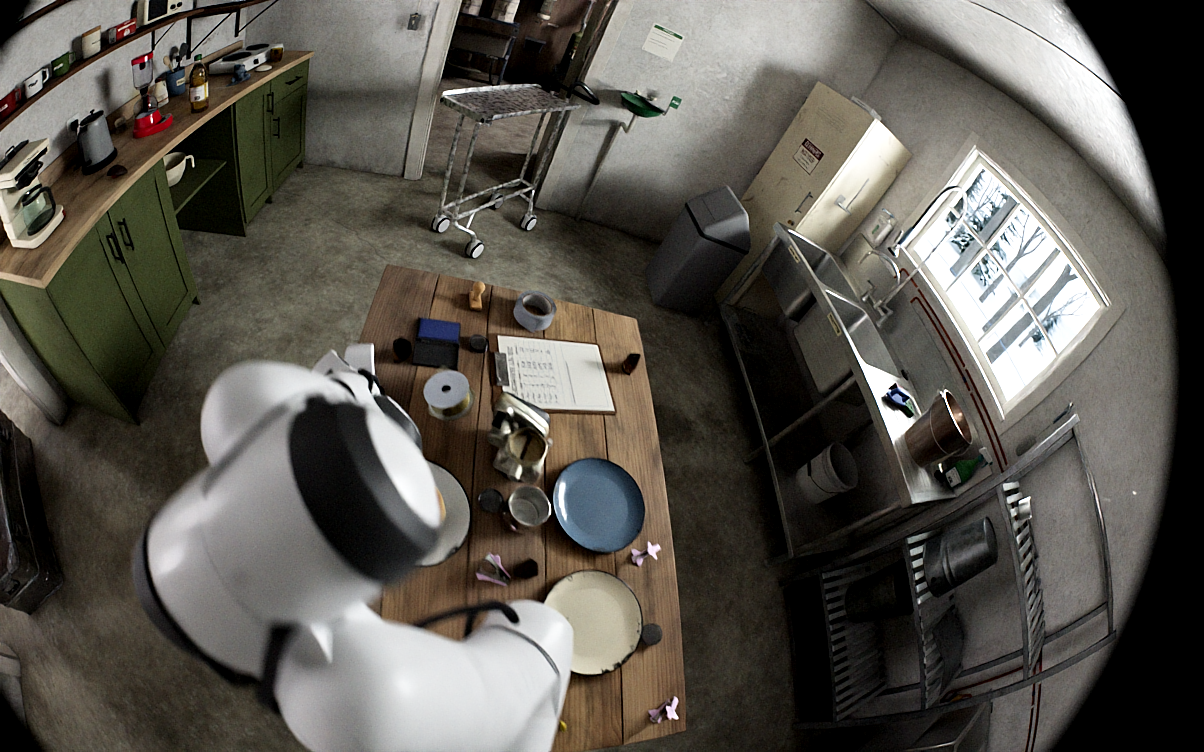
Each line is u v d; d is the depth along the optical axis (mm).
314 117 2213
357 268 2068
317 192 2336
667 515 933
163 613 127
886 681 1211
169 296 1297
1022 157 837
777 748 1172
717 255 2330
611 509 896
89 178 725
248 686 857
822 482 1726
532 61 4765
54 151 574
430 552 188
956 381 1373
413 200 2560
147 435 1176
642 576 824
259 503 149
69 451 923
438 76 2127
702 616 1544
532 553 788
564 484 891
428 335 1002
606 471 945
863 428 1896
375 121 2315
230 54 1411
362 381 557
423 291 1098
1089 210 477
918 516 1444
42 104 376
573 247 2775
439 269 2251
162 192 1040
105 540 857
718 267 2407
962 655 848
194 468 1212
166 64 970
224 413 214
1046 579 584
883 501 1692
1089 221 493
